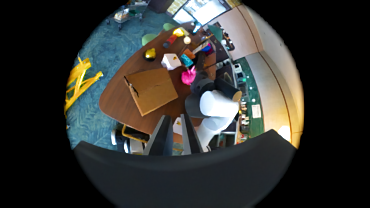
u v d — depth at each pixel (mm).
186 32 672
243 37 1850
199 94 276
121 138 716
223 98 190
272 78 1411
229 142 1918
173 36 478
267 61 1613
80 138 397
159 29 1468
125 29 859
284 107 966
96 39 472
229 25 1667
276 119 1104
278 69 1213
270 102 1366
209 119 288
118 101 272
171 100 423
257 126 1487
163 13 1615
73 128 328
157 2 970
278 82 1203
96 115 646
